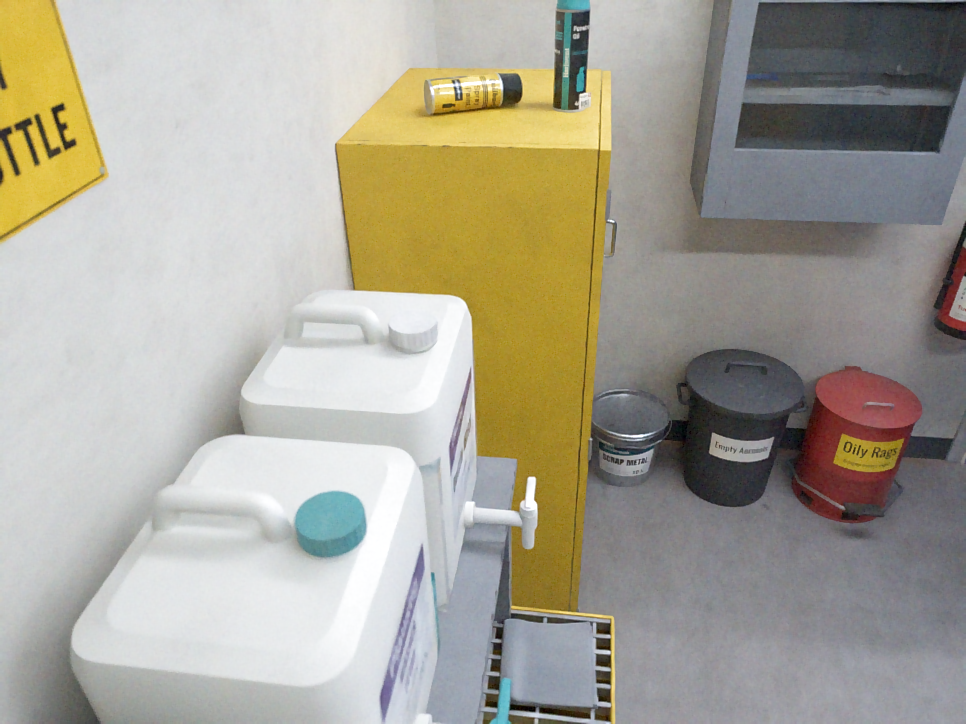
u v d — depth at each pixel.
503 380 1.612
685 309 2.543
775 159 1.937
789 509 2.539
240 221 1.023
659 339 2.621
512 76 1.520
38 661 0.679
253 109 1.042
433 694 0.909
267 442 0.786
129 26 0.756
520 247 1.435
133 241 0.784
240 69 0.997
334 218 1.401
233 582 0.628
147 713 0.597
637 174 2.313
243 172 1.023
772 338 2.557
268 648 0.574
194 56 0.881
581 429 1.704
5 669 0.639
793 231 2.342
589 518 2.526
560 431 1.667
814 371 2.604
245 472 0.743
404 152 1.364
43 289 0.657
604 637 1.416
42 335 0.659
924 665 2.038
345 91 1.420
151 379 0.832
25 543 0.654
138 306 0.799
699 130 2.151
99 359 0.740
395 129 1.437
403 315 0.938
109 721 0.614
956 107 1.810
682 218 2.370
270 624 0.592
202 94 0.904
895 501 2.558
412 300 1.032
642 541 2.435
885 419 2.271
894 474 2.411
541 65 2.178
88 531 0.739
